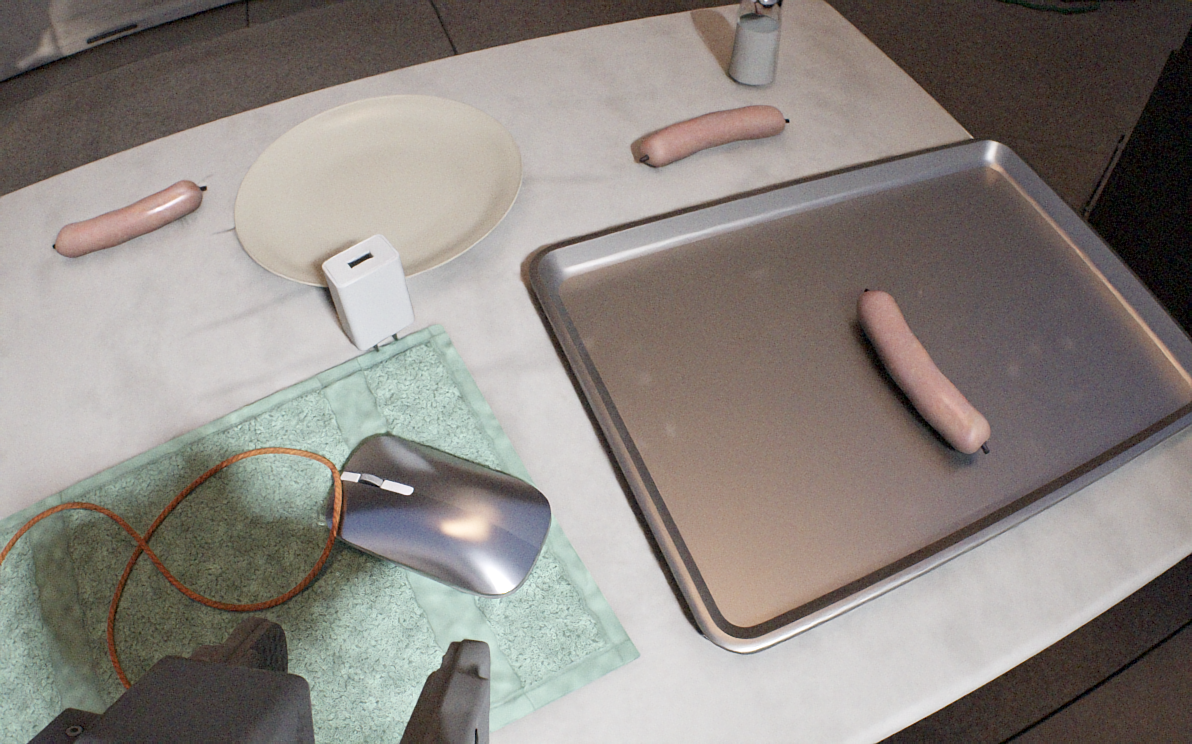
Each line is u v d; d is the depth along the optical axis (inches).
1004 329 19.11
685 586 14.61
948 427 16.54
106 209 21.74
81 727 5.61
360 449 16.36
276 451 16.63
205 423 17.37
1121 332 19.15
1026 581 15.28
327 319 19.15
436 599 14.95
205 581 14.97
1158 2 90.19
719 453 17.01
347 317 16.60
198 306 19.42
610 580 15.42
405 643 14.42
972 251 20.70
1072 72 76.00
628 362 18.38
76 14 73.46
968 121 69.05
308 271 19.33
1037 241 21.04
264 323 19.08
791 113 24.13
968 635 14.66
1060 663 40.31
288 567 15.23
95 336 18.86
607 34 26.70
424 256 19.75
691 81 25.03
